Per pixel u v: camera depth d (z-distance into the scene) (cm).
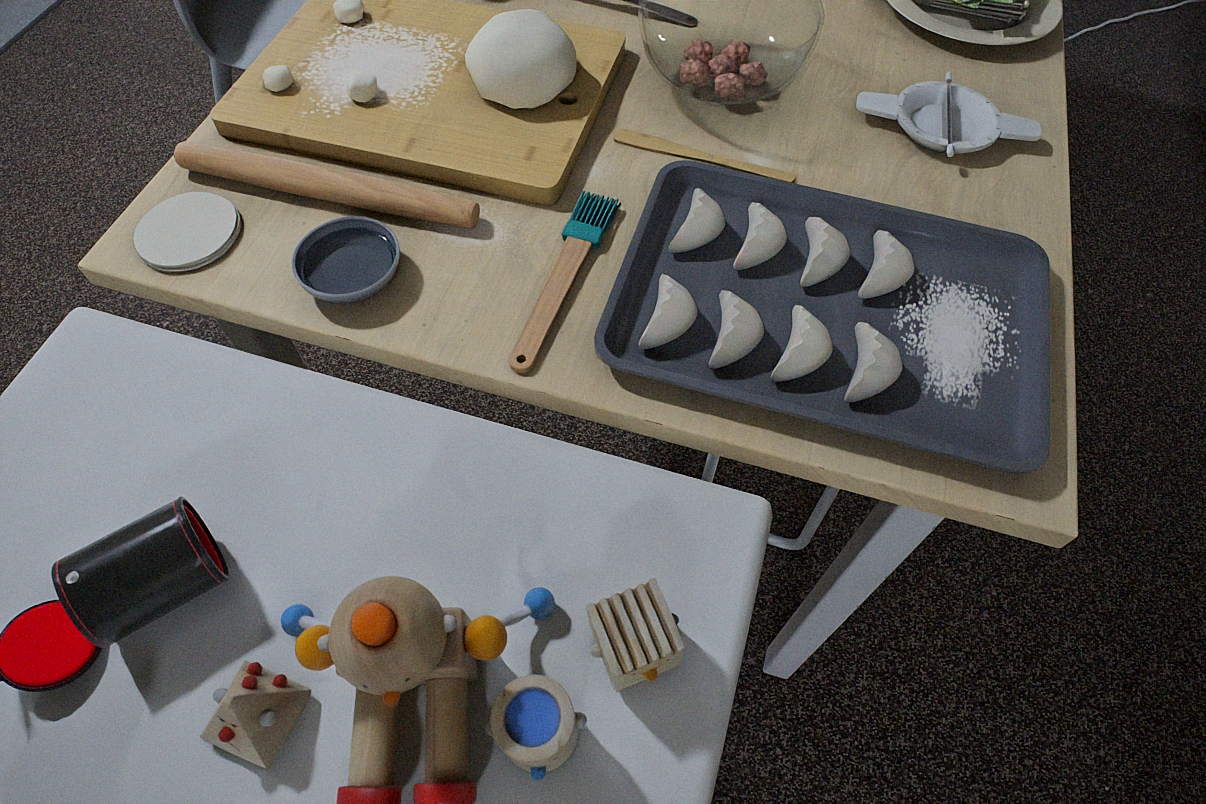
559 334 60.0
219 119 70.1
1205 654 120.1
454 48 76.0
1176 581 126.5
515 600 51.0
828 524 131.5
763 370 58.2
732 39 80.6
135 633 49.5
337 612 39.0
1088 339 152.9
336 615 38.9
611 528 53.7
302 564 52.1
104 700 47.3
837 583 82.1
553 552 52.8
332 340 60.5
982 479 53.8
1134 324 155.0
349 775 42.8
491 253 64.4
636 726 46.9
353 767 42.8
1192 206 173.4
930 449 52.8
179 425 57.7
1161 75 199.3
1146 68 200.8
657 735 46.7
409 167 68.2
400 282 62.6
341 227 63.4
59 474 55.4
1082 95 194.1
